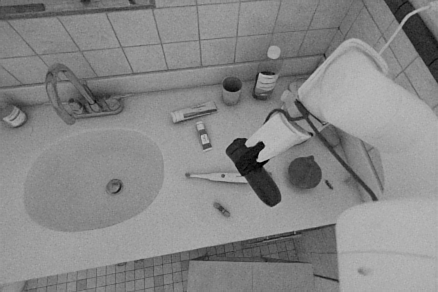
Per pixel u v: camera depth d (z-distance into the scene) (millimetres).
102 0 432
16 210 684
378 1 589
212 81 872
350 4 684
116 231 672
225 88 842
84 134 803
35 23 580
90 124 804
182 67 798
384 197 278
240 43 746
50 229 671
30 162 744
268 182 487
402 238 176
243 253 1427
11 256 636
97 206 838
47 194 786
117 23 616
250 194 730
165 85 848
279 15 677
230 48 758
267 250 1439
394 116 260
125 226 678
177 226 684
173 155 771
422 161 270
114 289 1326
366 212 197
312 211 717
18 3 412
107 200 850
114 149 892
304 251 1314
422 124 271
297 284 728
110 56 707
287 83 908
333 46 796
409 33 514
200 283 719
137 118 821
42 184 778
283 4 648
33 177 750
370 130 272
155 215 694
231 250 1431
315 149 801
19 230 663
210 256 1413
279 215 708
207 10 626
